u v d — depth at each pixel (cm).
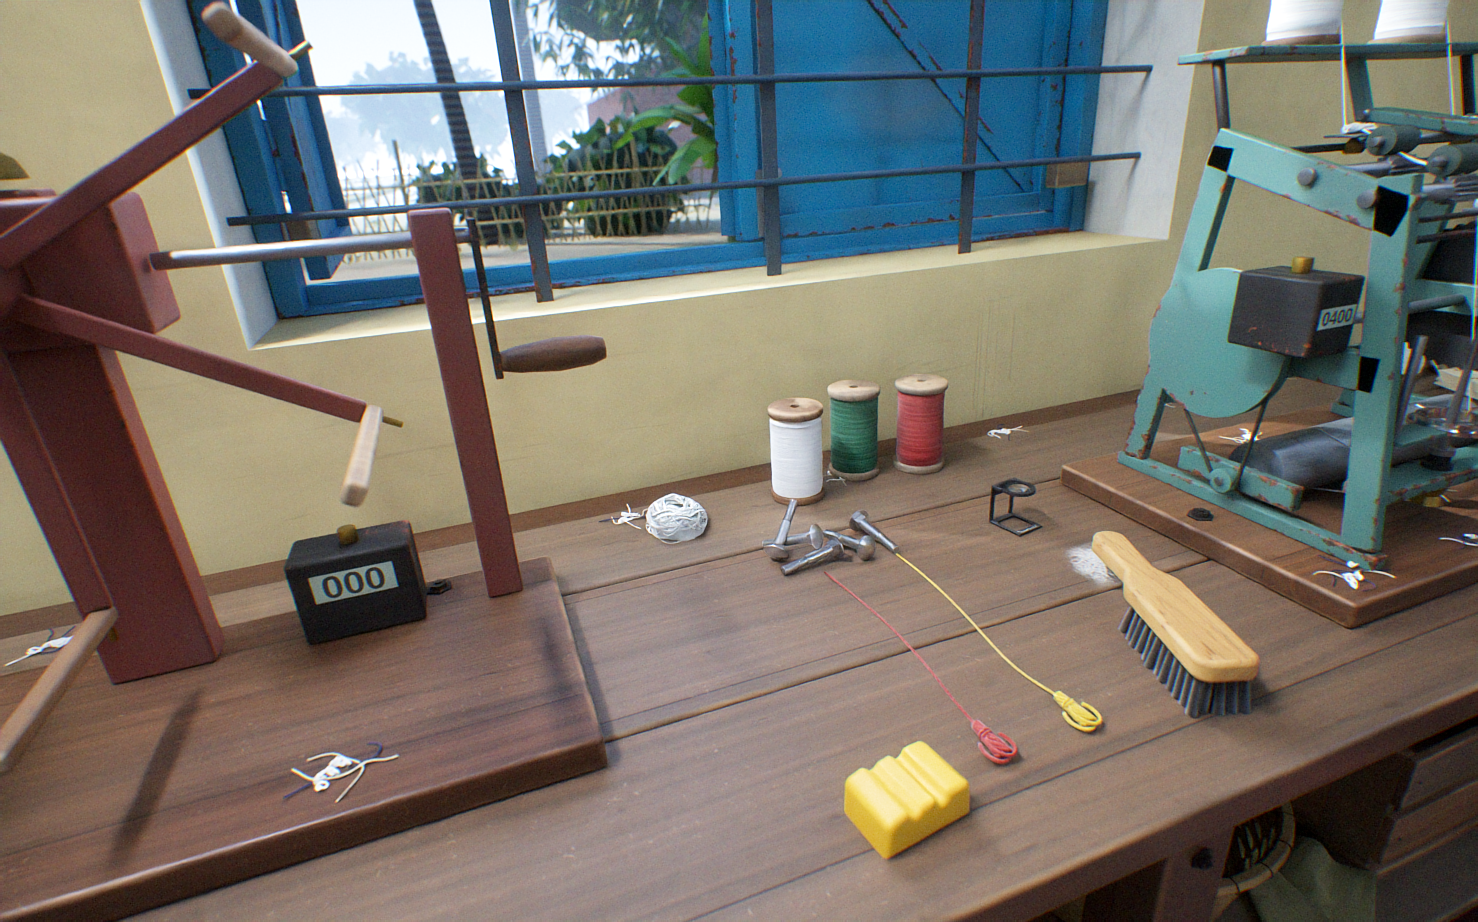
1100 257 109.1
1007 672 57.4
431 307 56.5
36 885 41.4
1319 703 52.7
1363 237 127.8
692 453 96.2
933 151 118.9
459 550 80.2
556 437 89.1
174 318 53.4
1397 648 57.6
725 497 88.8
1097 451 95.6
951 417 109.2
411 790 46.3
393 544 60.7
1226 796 45.9
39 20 61.7
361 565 60.1
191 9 77.4
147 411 73.5
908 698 55.3
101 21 63.0
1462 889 95.8
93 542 53.7
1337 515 72.3
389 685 55.8
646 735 53.2
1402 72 118.2
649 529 82.1
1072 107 120.8
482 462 61.8
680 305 89.1
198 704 54.9
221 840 43.6
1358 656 57.0
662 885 42.3
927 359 104.3
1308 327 59.2
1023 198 125.3
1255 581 66.7
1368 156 121.7
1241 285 63.7
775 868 42.9
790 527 81.0
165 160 44.2
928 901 40.6
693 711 55.4
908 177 118.9
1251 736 50.2
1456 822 100.5
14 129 63.4
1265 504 75.1
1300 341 60.0
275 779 47.7
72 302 47.3
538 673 56.2
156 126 66.6
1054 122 122.6
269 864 44.1
